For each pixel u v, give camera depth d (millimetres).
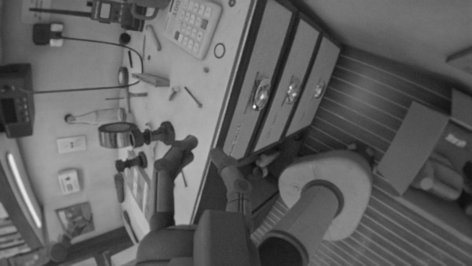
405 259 581
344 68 826
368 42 548
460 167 466
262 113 449
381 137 720
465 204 341
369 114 757
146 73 503
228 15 290
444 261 442
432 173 407
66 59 524
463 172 439
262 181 1116
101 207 851
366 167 602
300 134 993
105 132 496
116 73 673
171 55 414
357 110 796
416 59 445
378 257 680
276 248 399
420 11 184
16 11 360
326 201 580
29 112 354
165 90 441
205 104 342
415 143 447
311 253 410
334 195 624
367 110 763
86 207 767
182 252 60
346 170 617
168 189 91
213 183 1005
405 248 593
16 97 318
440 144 534
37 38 408
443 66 353
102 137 498
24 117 344
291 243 415
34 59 449
